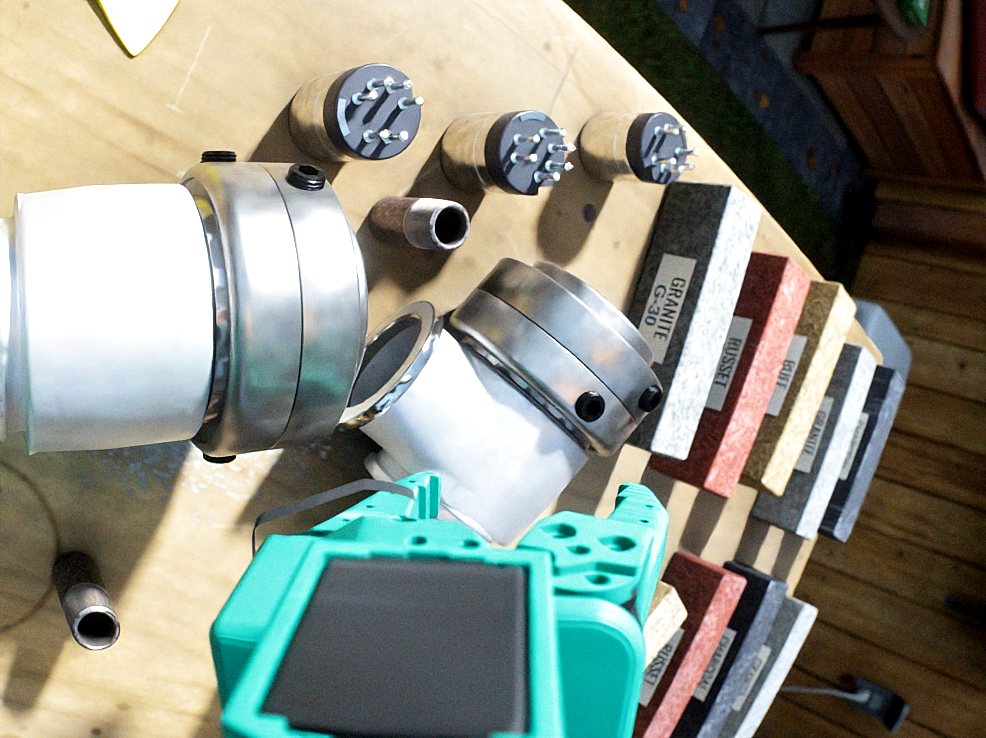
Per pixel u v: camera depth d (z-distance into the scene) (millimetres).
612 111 339
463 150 277
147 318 156
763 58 1765
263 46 238
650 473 410
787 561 543
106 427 162
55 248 146
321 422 192
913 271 2036
